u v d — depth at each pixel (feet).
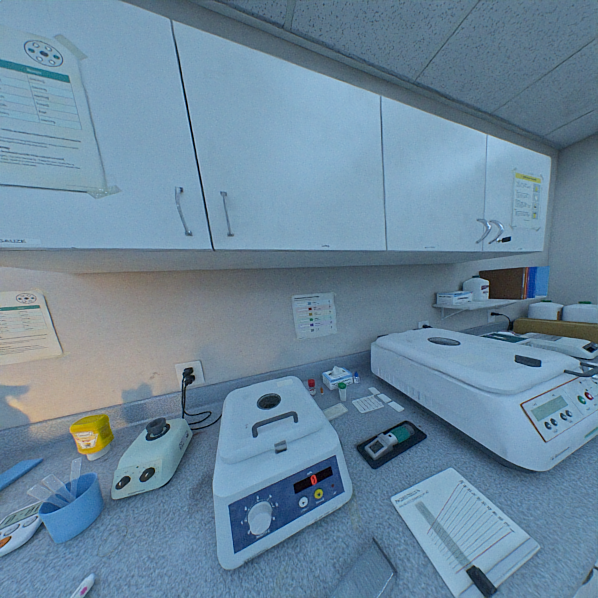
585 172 3.988
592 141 3.858
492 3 1.880
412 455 1.363
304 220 1.279
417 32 2.063
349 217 1.397
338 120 1.285
